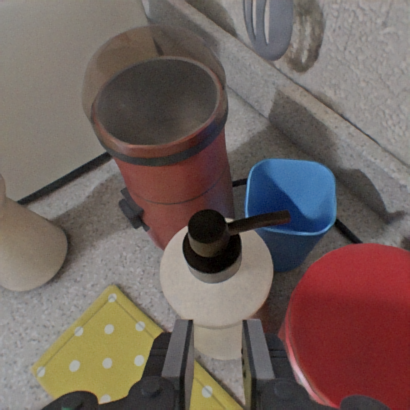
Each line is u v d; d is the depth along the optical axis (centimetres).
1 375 30.5
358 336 18.0
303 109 35.6
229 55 41.8
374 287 19.2
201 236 16.1
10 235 28.4
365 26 28.6
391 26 26.8
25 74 29.4
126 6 31.3
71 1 28.0
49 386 29.4
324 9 31.1
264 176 28.8
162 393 9.0
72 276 34.7
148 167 22.1
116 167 41.2
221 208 29.3
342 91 34.7
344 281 19.5
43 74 30.3
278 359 11.3
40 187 38.4
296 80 39.7
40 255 31.4
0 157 33.2
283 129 40.9
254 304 19.4
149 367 10.9
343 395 16.7
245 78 41.7
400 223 32.8
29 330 32.3
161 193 24.6
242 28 42.8
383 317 18.4
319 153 37.5
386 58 28.6
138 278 33.9
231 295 19.0
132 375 29.2
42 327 32.4
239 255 17.7
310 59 36.0
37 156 35.4
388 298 18.8
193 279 19.1
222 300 18.9
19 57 28.3
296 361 18.6
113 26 31.3
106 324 31.4
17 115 31.3
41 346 31.5
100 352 30.3
